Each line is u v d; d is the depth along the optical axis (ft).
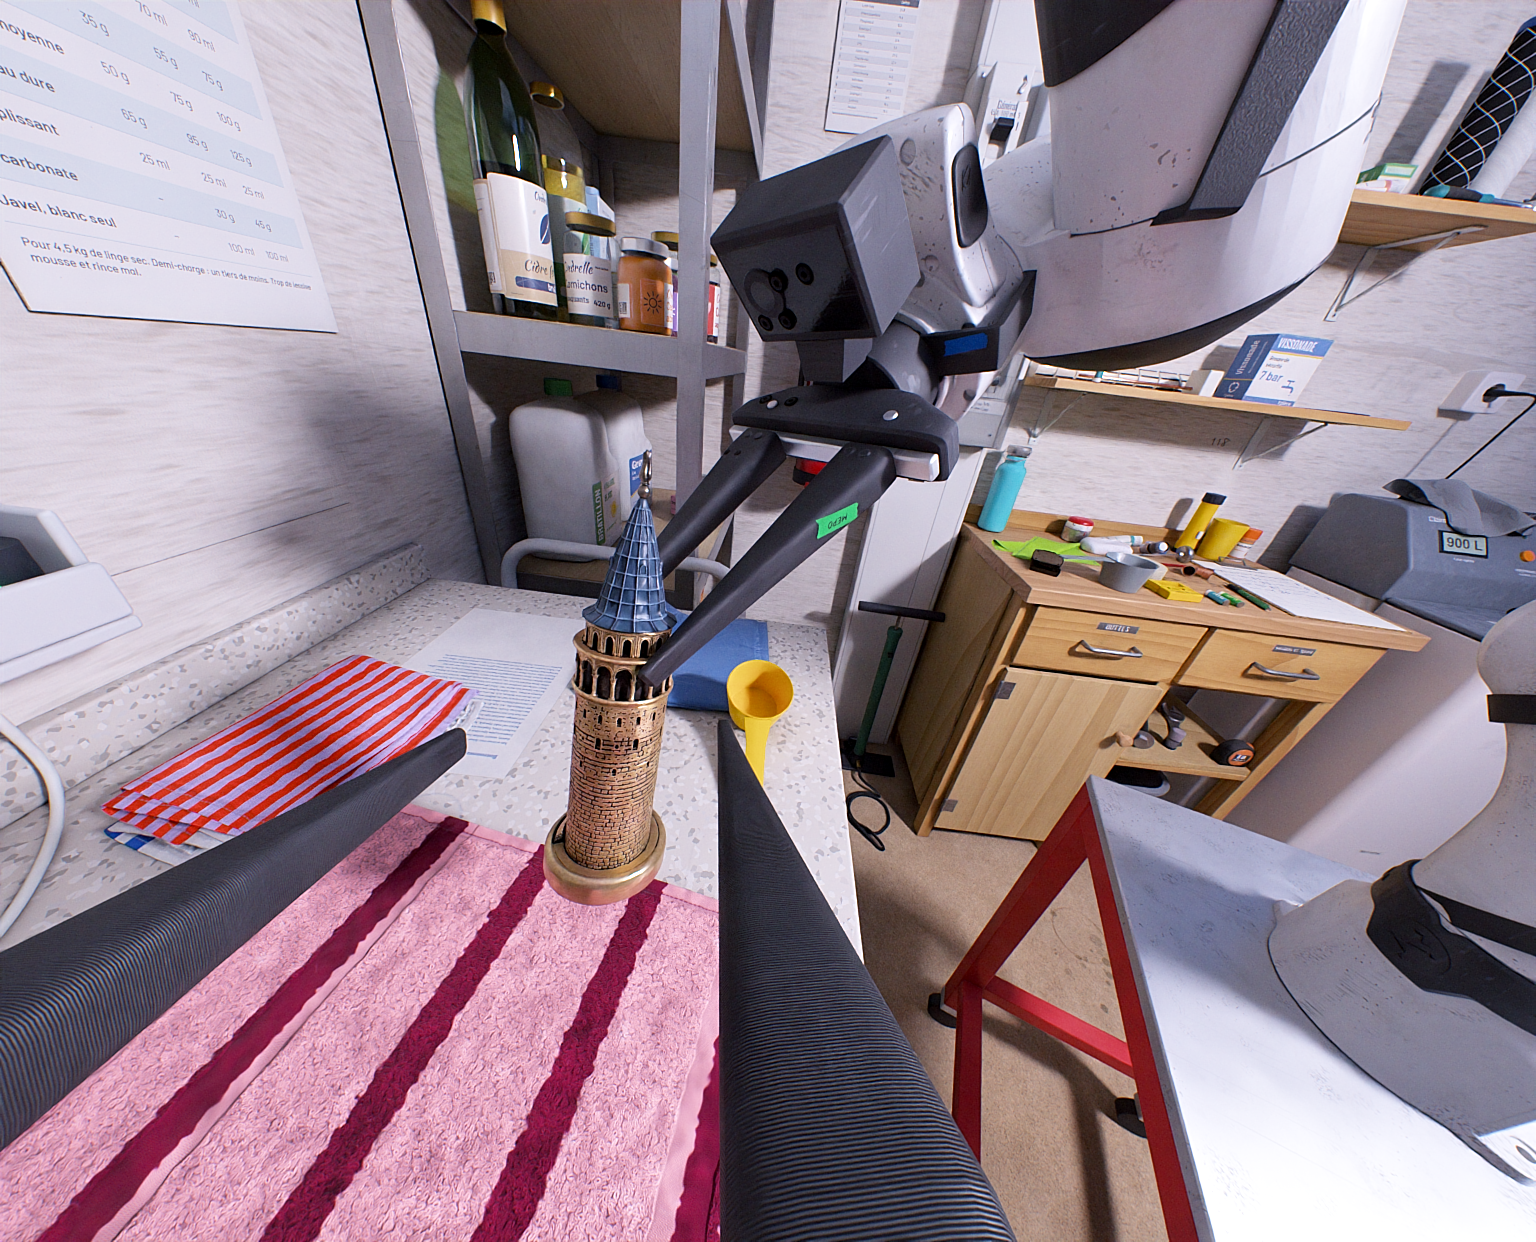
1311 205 0.528
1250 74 0.446
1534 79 2.376
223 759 1.001
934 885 3.945
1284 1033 1.230
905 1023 3.080
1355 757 3.332
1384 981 1.162
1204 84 0.474
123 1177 0.566
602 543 2.650
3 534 0.799
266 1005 0.717
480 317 1.835
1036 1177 2.539
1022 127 2.731
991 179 0.733
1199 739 3.974
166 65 1.030
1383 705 3.219
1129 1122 2.702
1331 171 0.511
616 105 2.590
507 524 2.594
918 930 3.609
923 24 2.720
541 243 1.886
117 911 0.221
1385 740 3.186
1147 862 1.646
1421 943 1.102
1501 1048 1.023
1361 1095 1.132
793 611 4.787
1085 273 0.663
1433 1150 1.058
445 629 1.666
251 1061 0.663
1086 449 3.818
